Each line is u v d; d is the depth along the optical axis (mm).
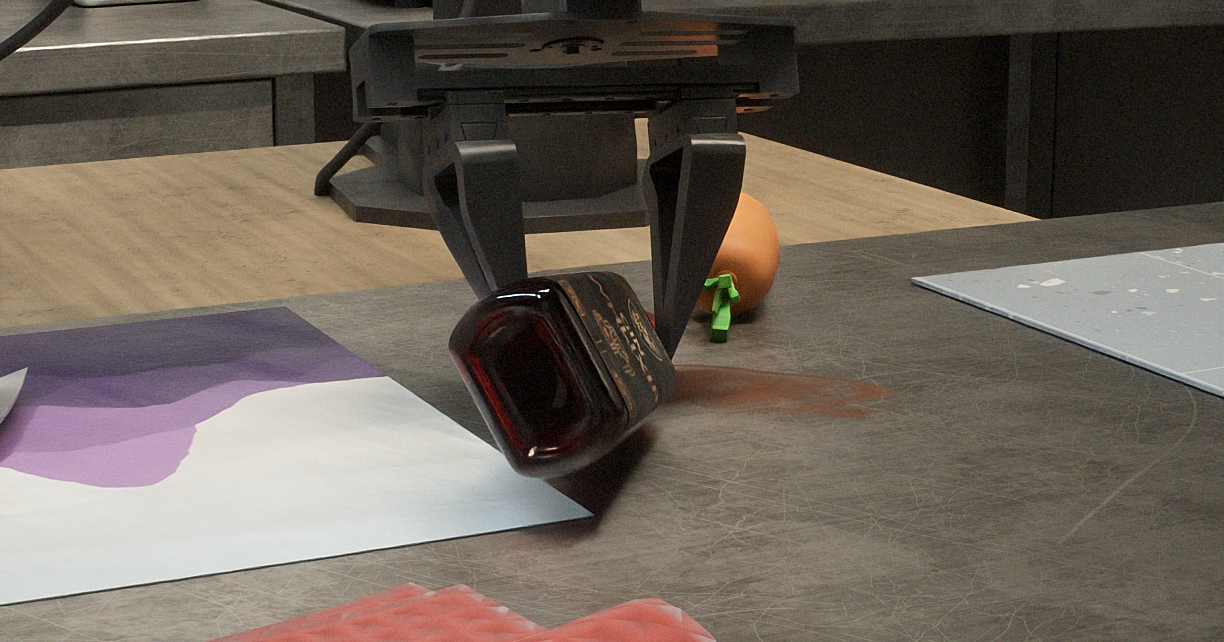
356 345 871
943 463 726
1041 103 3142
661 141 784
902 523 668
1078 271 993
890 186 1323
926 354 861
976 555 641
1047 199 3183
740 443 747
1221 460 728
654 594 611
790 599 607
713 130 764
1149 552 642
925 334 891
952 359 854
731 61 796
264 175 1351
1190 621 589
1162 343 868
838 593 612
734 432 760
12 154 1846
